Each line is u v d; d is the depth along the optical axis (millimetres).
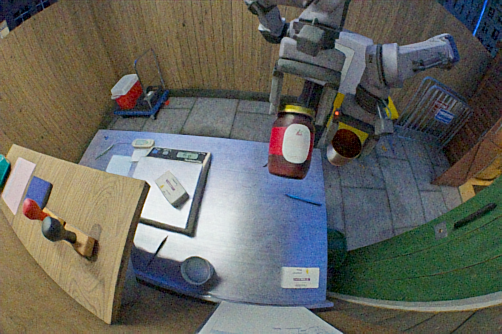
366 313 344
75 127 1463
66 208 185
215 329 181
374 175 1718
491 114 904
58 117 1177
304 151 289
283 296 438
